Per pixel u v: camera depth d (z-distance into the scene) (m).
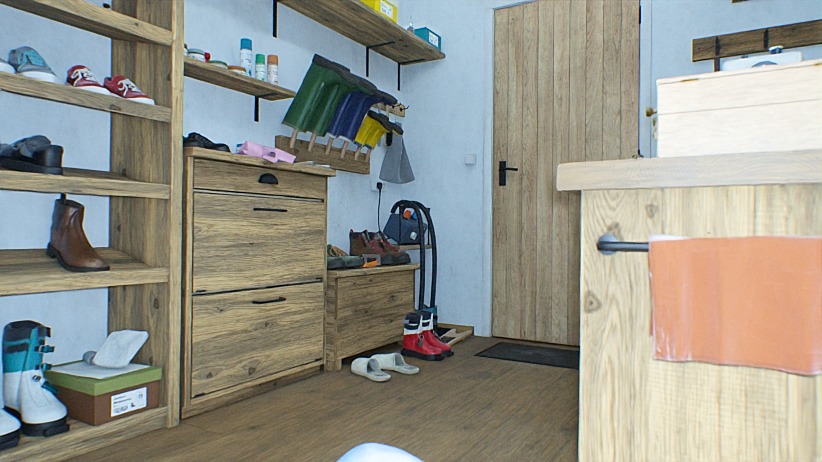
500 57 3.265
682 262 0.664
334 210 3.017
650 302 0.745
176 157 1.748
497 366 2.563
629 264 0.760
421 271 3.191
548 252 3.098
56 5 1.448
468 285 3.359
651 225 0.746
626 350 0.761
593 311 0.785
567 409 1.950
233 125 2.406
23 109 1.696
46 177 1.423
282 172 2.159
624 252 0.764
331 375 2.375
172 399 1.741
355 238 2.953
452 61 3.433
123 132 1.880
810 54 2.469
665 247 0.673
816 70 0.712
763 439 0.676
